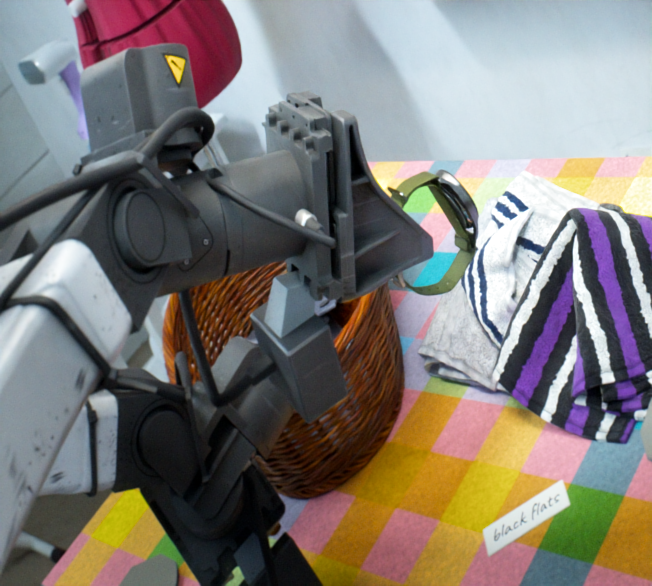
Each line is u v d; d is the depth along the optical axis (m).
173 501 0.893
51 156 3.519
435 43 2.203
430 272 1.354
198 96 2.078
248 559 0.970
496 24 2.078
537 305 1.080
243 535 0.994
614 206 1.187
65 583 1.238
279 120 0.765
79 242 0.589
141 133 0.668
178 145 0.697
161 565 1.162
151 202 0.635
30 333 0.552
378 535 1.061
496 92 2.167
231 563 0.985
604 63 1.966
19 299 0.563
